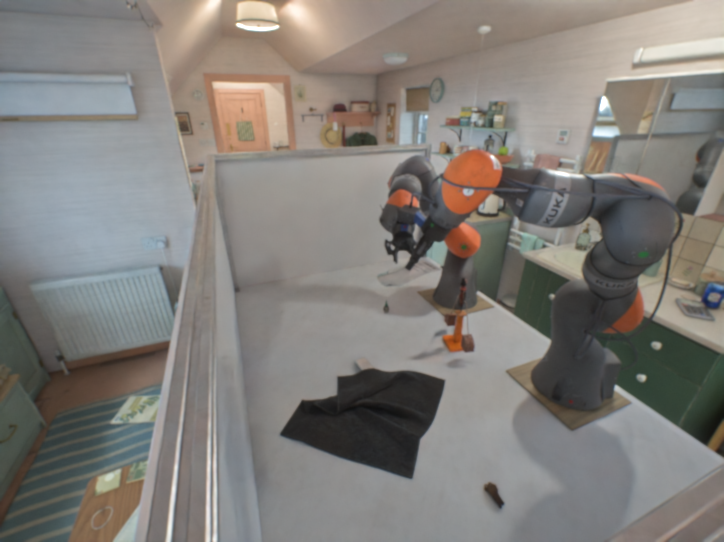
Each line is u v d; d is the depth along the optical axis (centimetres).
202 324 33.5
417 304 181.1
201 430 22.4
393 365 138.1
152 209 225.7
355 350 146.9
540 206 76.7
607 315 101.4
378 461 100.1
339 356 143.4
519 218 83.5
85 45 182.5
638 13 180.8
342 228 210.6
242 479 63.8
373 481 95.1
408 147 203.1
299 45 349.3
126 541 103.3
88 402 216.6
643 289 173.4
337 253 216.4
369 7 201.1
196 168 440.5
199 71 411.4
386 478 95.8
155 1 162.6
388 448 103.9
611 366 116.4
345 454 102.2
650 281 178.4
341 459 101.1
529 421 112.9
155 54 194.4
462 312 143.1
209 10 263.7
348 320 167.8
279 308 178.5
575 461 100.0
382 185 209.2
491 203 280.0
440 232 89.0
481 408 117.9
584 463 99.4
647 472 96.8
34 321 227.1
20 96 178.6
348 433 108.8
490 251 294.3
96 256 224.9
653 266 180.2
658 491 92.0
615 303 96.4
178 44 259.3
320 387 127.4
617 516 86.5
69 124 193.1
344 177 197.8
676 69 169.6
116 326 238.7
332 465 99.4
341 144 509.3
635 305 97.0
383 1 186.6
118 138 203.8
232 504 46.3
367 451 103.0
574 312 107.7
